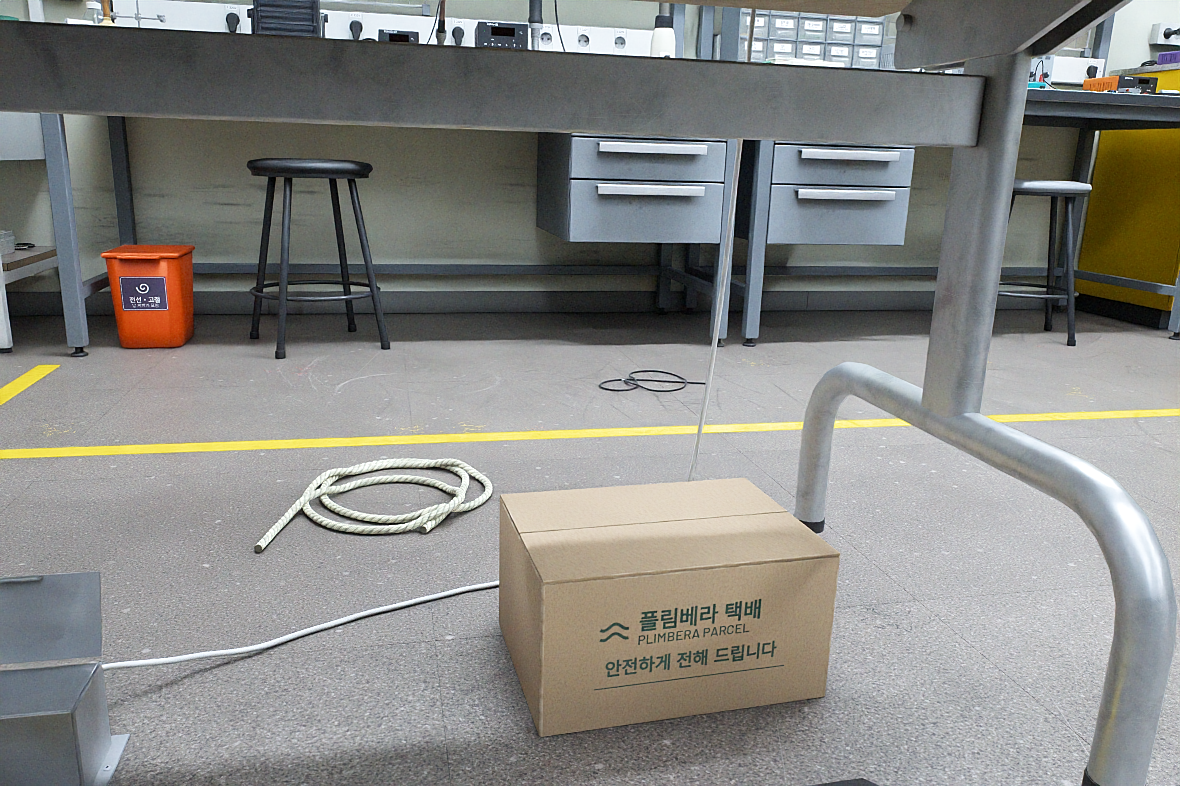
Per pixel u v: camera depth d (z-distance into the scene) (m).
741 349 2.642
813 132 0.760
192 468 1.528
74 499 1.379
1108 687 0.664
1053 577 1.217
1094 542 1.337
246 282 2.931
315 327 2.771
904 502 1.474
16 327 2.633
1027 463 0.742
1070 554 1.293
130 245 2.506
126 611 1.054
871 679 0.962
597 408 1.971
